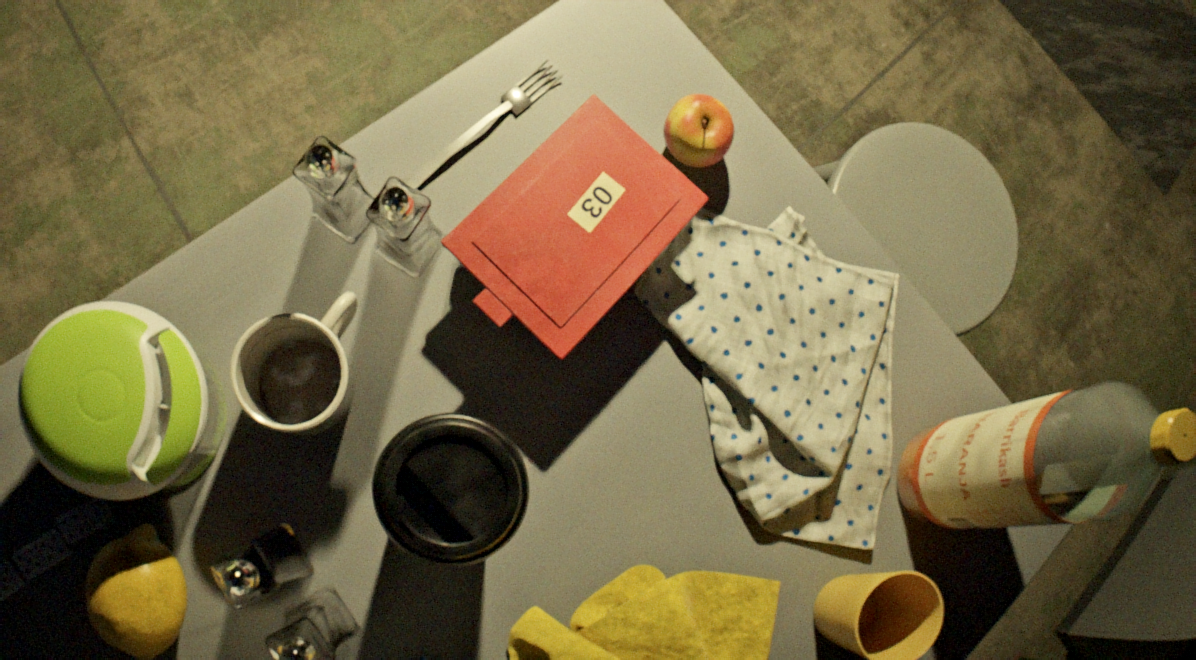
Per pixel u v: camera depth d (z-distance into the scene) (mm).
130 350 548
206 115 1529
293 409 652
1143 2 1875
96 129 1491
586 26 847
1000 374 1437
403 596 596
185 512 606
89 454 510
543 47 832
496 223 684
